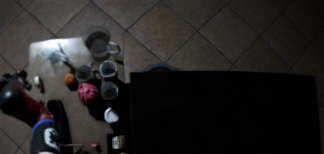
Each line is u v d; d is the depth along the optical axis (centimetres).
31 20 185.8
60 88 115.7
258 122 62.4
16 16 182.5
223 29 222.2
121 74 121.8
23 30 184.7
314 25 244.5
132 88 56.0
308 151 65.8
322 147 247.2
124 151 117.5
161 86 57.3
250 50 228.1
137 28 206.1
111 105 121.2
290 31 237.6
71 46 116.0
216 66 221.3
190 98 58.7
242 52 226.4
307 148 65.7
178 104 58.2
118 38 120.9
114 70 110.9
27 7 184.2
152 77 56.8
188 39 215.8
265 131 62.9
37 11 186.6
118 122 117.6
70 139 116.9
